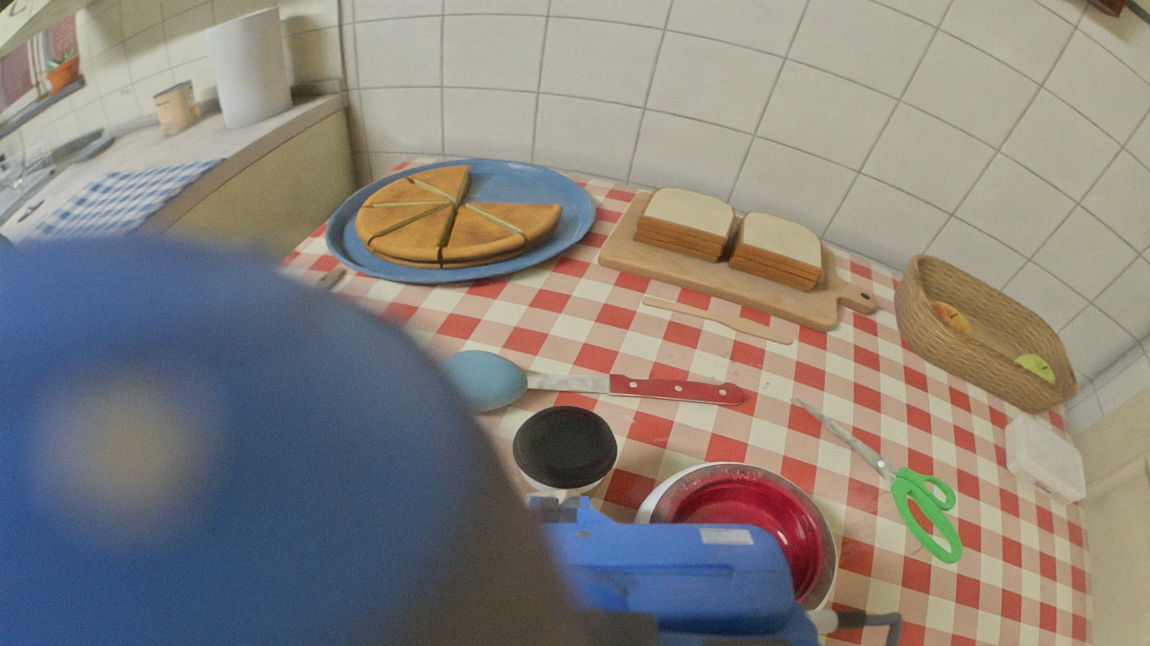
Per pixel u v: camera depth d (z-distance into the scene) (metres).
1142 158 0.259
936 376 0.572
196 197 0.425
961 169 0.464
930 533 0.477
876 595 0.443
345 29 0.403
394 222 0.522
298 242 0.691
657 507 0.381
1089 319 0.577
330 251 0.509
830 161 0.542
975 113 0.367
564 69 0.489
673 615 0.198
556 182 0.620
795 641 0.163
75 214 0.371
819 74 0.409
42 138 0.414
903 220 0.590
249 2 0.288
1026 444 0.500
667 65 0.458
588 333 0.517
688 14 0.367
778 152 0.556
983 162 0.435
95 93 0.360
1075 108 0.264
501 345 0.498
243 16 0.289
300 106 0.502
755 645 0.160
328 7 0.346
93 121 0.446
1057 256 0.510
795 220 0.664
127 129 0.504
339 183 0.695
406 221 0.527
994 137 0.387
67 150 0.498
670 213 0.534
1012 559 0.480
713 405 0.499
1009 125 0.356
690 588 0.210
